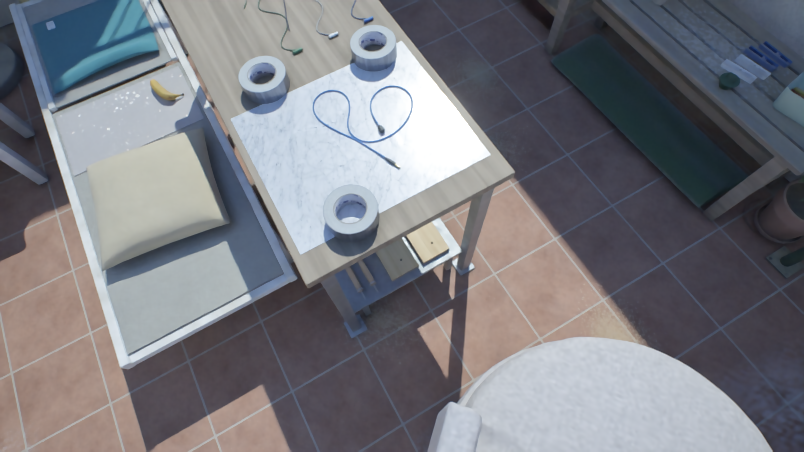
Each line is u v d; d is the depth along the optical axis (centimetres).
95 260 158.4
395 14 245.6
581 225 191.5
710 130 208.0
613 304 177.5
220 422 165.6
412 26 241.6
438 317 178.0
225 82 132.8
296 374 171.3
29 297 188.0
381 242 110.4
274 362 173.4
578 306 177.7
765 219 183.4
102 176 159.4
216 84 132.6
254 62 129.1
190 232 155.1
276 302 183.0
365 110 126.7
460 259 177.8
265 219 162.3
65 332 181.4
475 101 220.0
